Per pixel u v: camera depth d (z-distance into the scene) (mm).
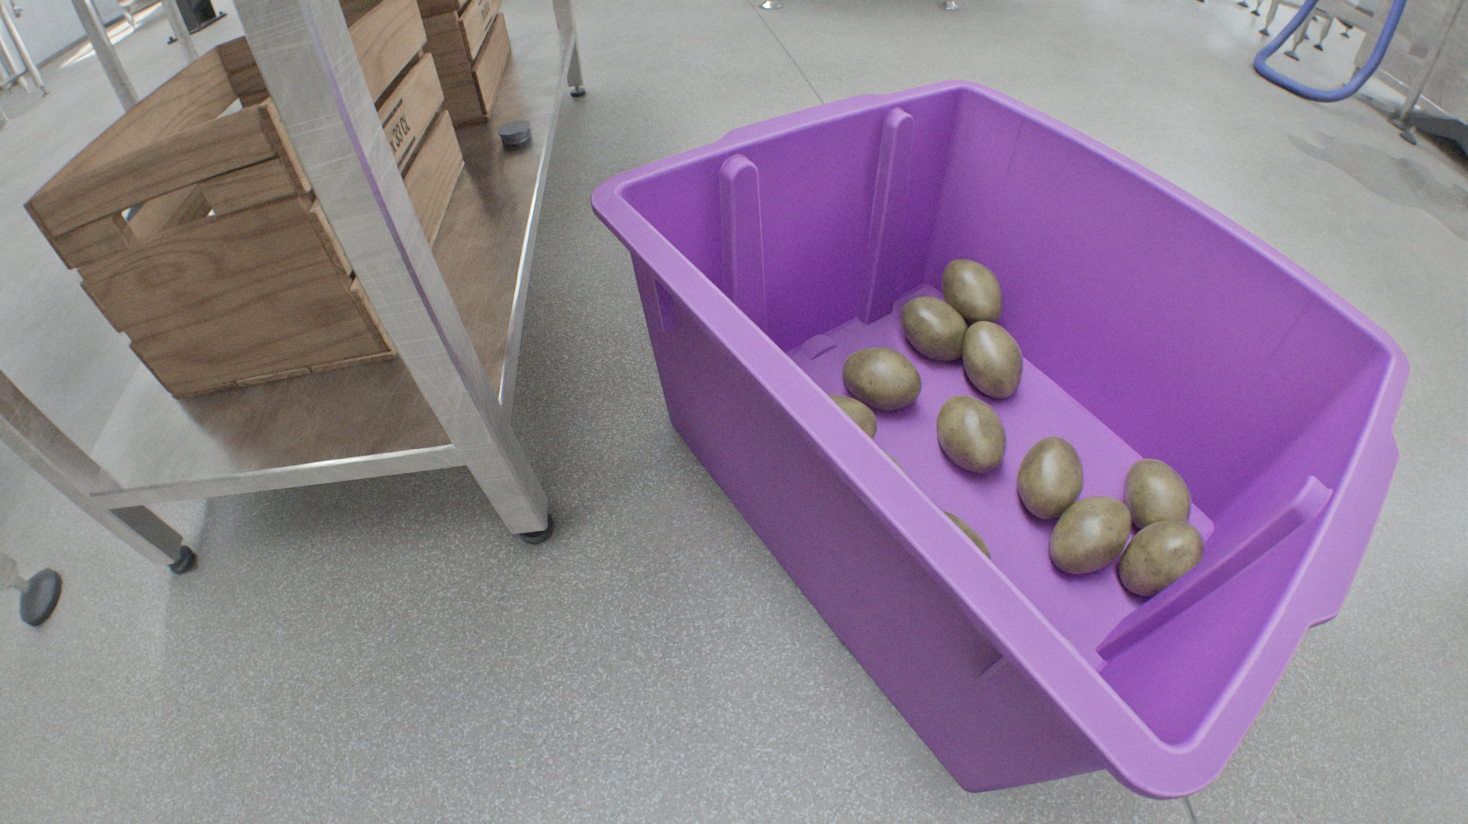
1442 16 1350
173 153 339
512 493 536
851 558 419
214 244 406
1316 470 357
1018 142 621
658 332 569
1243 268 459
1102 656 505
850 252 719
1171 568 487
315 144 268
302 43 228
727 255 600
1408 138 1569
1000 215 692
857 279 760
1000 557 584
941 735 431
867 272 754
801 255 673
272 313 472
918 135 654
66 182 321
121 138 423
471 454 485
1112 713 217
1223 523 558
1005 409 708
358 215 306
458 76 832
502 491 531
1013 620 249
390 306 359
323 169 280
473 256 648
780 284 684
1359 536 256
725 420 519
